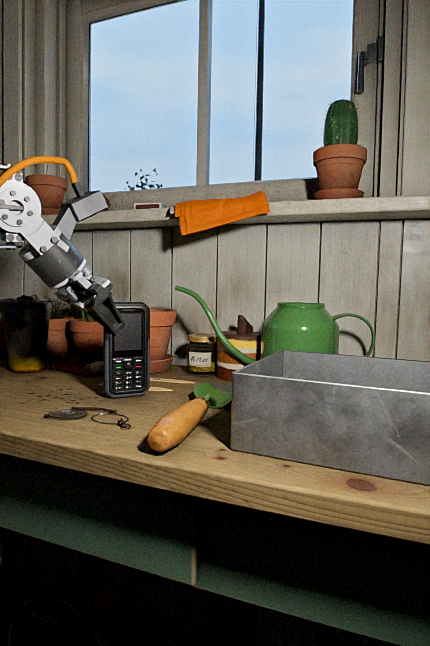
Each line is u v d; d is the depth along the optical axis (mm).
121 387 594
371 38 780
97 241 924
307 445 384
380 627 362
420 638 351
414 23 662
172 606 924
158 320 755
